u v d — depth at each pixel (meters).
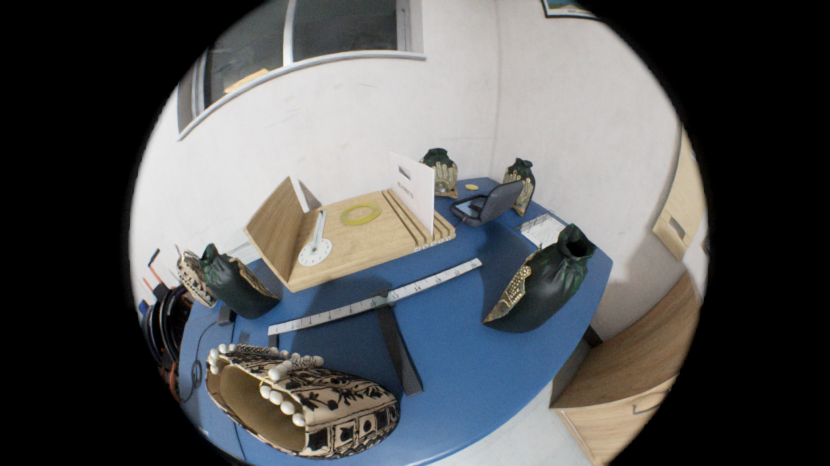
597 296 0.279
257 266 0.408
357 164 0.639
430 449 0.118
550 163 0.581
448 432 0.141
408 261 0.424
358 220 0.500
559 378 0.437
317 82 0.340
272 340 0.232
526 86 0.463
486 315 0.301
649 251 0.209
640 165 0.174
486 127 0.760
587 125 0.322
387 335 0.269
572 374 0.424
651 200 0.169
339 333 0.276
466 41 0.371
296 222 0.480
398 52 0.350
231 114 0.213
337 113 0.462
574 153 0.444
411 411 0.173
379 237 0.440
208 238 0.391
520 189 0.441
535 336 0.249
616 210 0.343
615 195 0.330
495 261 0.412
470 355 0.243
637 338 0.174
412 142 0.678
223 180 0.340
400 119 0.584
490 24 0.280
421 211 0.459
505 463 0.187
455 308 0.319
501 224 0.543
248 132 0.311
